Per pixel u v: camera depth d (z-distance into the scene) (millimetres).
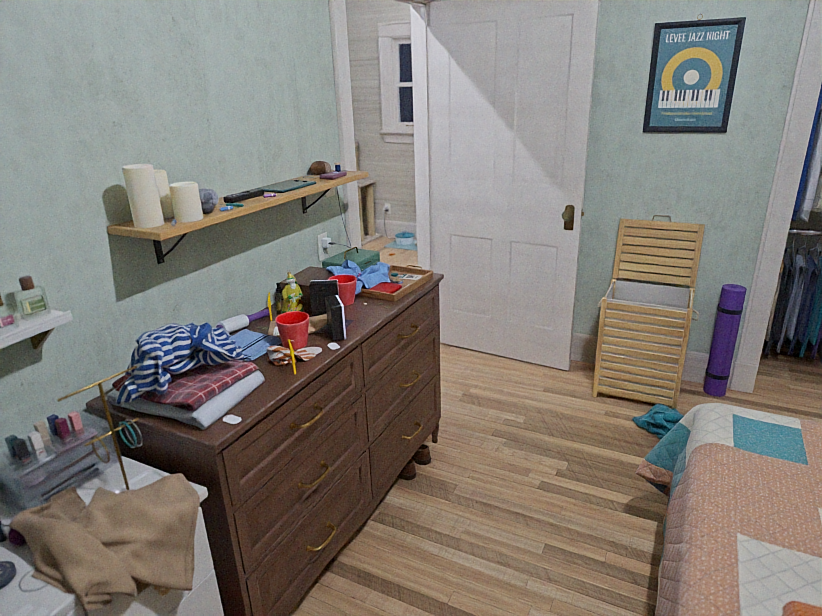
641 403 3022
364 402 2007
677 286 3089
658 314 2786
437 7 3026
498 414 2967
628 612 1857
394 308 2098
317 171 2268
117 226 1543
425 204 3502
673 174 2907
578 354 3474
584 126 2849
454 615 1866
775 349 3551
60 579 1115
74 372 1527
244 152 1976
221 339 1582
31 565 1155
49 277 1431
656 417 2732
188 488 1359
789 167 2661
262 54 1987
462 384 3269
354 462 2009
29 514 1259
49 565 1138
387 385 2161
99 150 1502
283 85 2106
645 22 2733
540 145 2995
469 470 2552
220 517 1452
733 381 3101
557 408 3002
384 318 2018
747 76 2627
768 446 1699
